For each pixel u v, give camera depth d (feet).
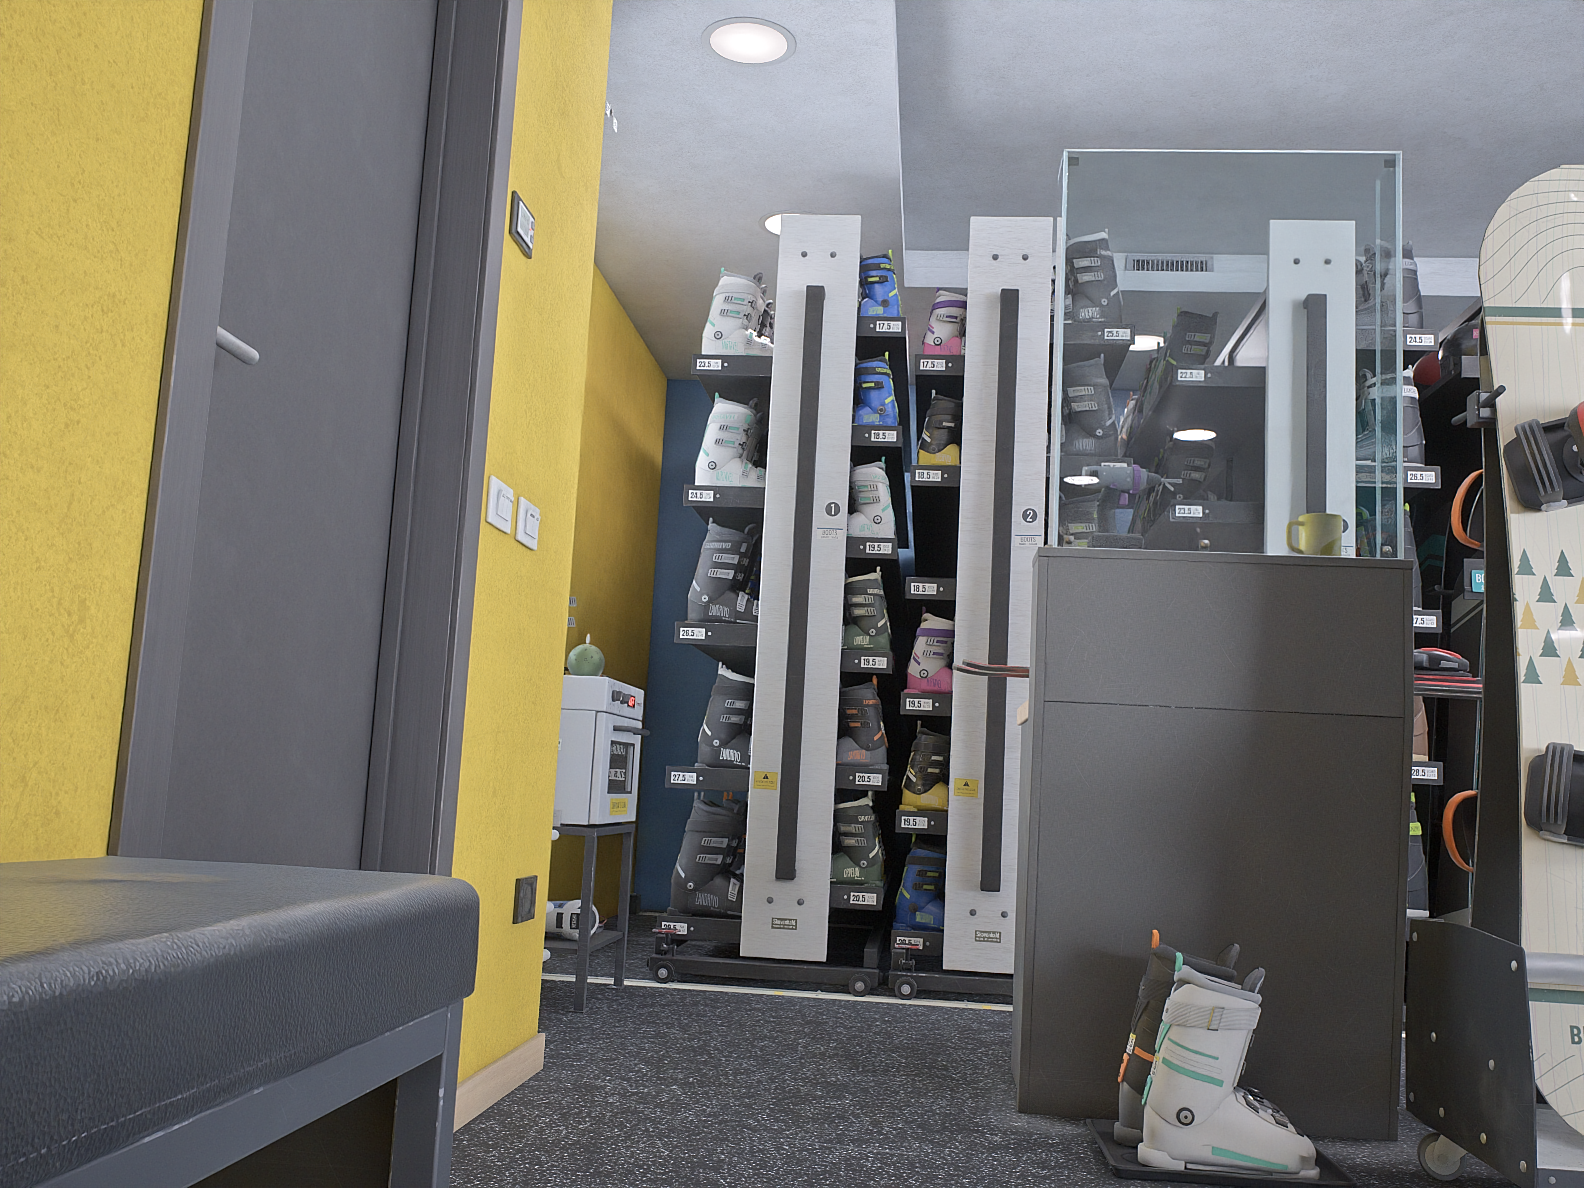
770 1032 11.164
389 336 7.260
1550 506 7.058
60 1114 2.085
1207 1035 7.499
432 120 7.647
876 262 14.741
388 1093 3.895
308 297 6.319
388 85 7.121
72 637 4.115
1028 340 14.086
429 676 7.269
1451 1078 7.253
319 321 6.440
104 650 4.276
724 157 14.250
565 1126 7.839
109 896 2.839
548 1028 10.827
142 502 4.450
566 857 17.131
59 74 3.954
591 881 11.729
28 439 3.881
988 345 14.118
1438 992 7.481
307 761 6.494
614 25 11.858
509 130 7.847
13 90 3.763
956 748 13.610
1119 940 8.711
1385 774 8.558
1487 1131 6.773
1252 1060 8.625
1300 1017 8.598
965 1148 7.819
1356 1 11.921
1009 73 13.407
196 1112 2.490
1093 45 12.832
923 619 14.294
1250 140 14.493
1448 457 16.446
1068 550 8.875
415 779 7.203
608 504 18.601
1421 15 12.078
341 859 6.916
